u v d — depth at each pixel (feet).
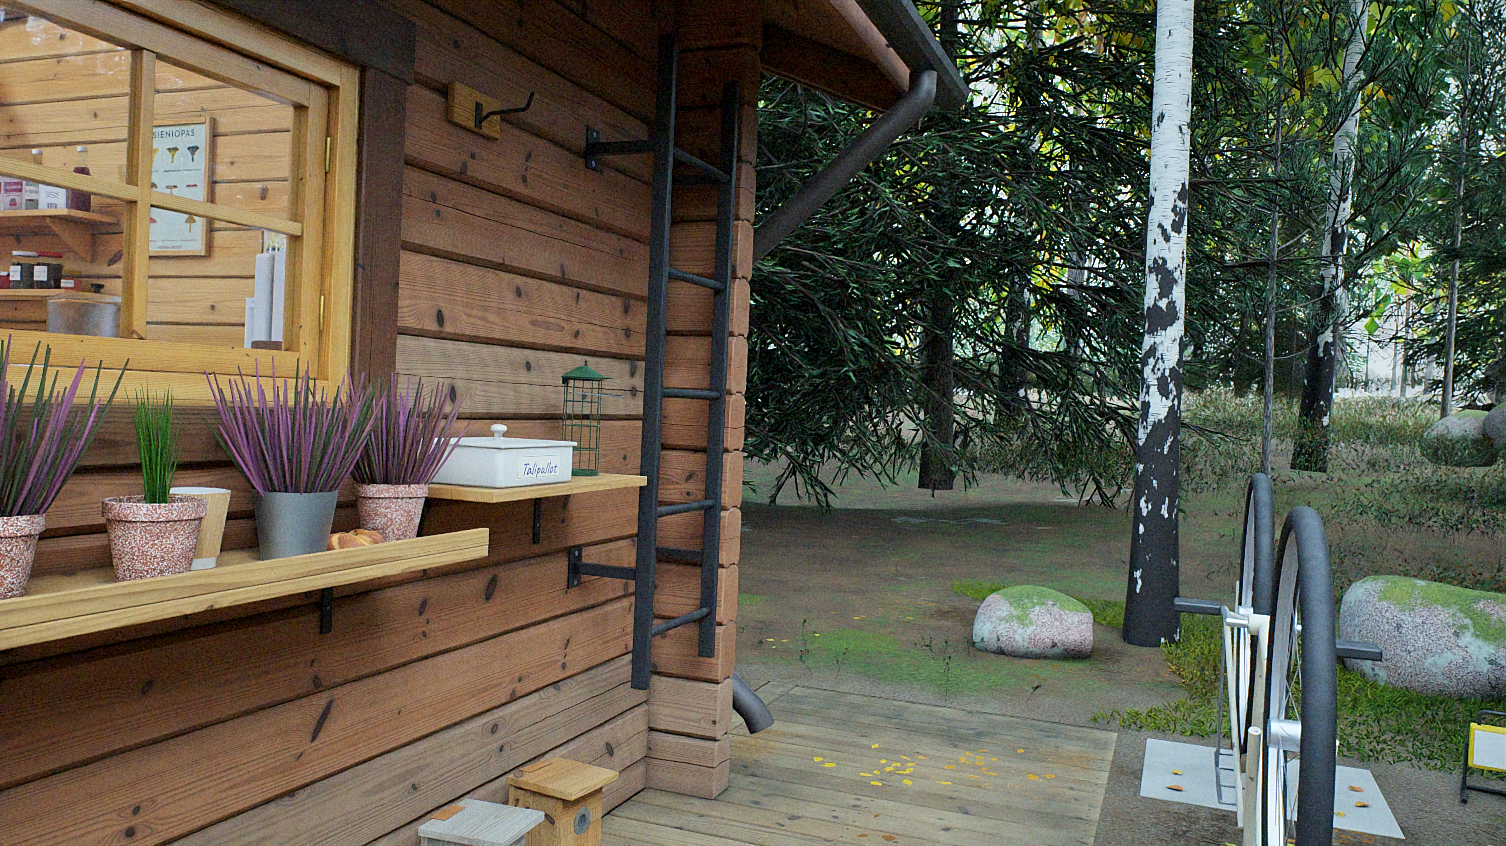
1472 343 23.456
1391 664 15.983
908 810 10.297
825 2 8.613
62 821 5.019
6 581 4.082
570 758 9.244
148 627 5.390
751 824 9.814
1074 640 16.904
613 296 9.631
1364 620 16.471
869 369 31.462
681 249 10.458
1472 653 15.413
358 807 6.851
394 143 6.780
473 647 7.948
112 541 4.710
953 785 11.048
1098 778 11.464
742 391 10.521
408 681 7.240
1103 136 29.630
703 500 9.911
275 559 4.988
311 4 6.086
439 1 7.238
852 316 29.745
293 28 5.974
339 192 6.448
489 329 7.889
